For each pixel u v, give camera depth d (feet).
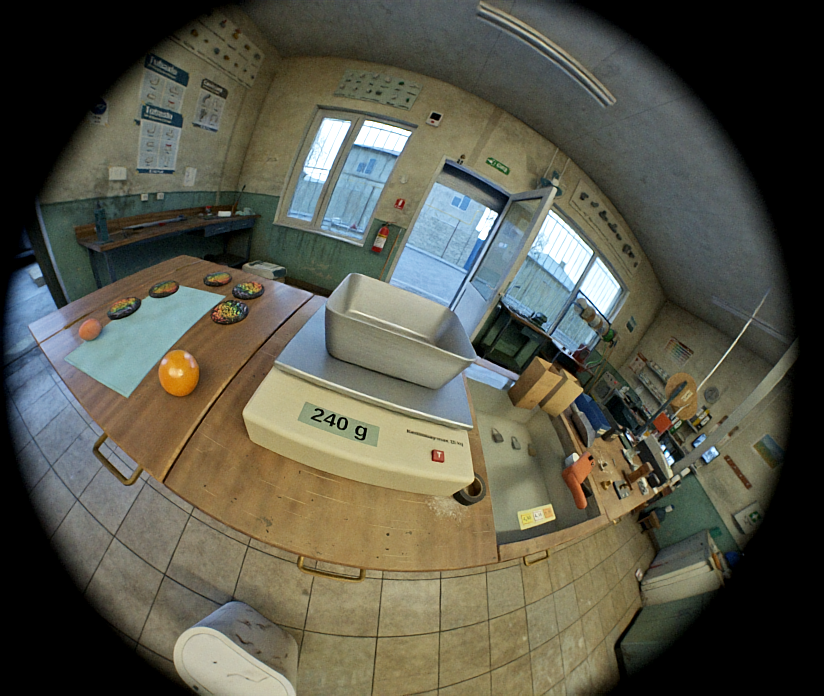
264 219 6.619
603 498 1.193
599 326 7.477
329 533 0.613
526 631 1.338
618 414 8.969
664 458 1.831
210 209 4.585
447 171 6.281
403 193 6.231
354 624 1.368
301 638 0.950
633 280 6.445
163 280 1.144
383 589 1.994
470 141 4.686
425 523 0.784
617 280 6.990
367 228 7.363
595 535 3.456
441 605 1.886
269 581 1.487
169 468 0.448
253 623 0.755
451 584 2.263
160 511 1.271
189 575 0.907
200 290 1.304
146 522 0.999
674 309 5.729
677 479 1.565
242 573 1.383
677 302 5.347
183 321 0.992
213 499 0.481
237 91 2.019
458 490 0.845
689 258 2.699
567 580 2.261
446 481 0.771
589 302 7.595
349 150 5.352
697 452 1.338
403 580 2.207
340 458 0.695
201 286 1.358
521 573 2.523
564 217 6.013
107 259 1.304
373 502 0.798
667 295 5.970
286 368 0.793
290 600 1.381
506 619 1.622
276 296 1.724
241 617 0.728
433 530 0.763
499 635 1.343
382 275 8.190
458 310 8.019
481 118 3.982
